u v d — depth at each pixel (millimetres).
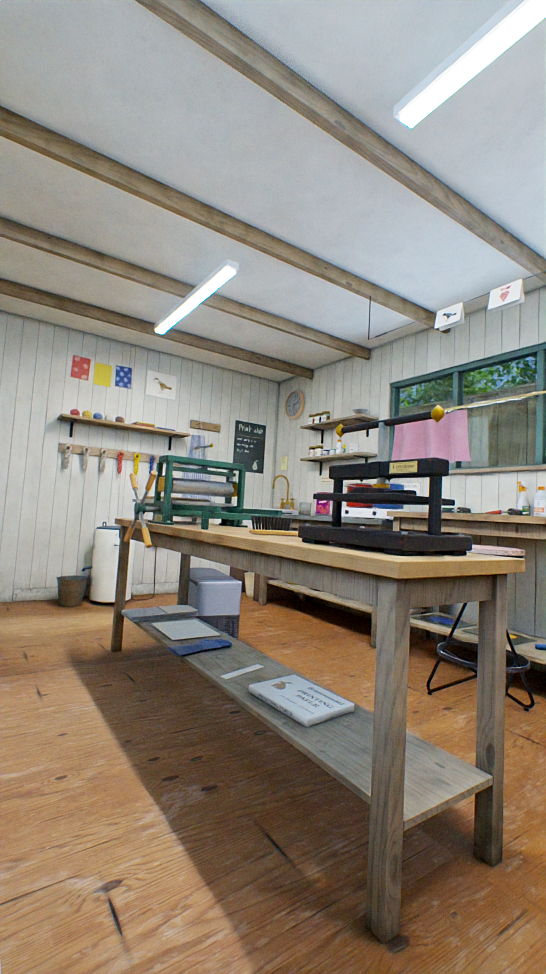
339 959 850
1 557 3597
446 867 1092
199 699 1972
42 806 1225
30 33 1463
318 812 1267
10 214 2403
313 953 858
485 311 3125
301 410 4759
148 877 1012
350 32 1404
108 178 1971
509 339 2962
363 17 1360
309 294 3085
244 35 1424
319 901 975
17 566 3657
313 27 1396
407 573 911
